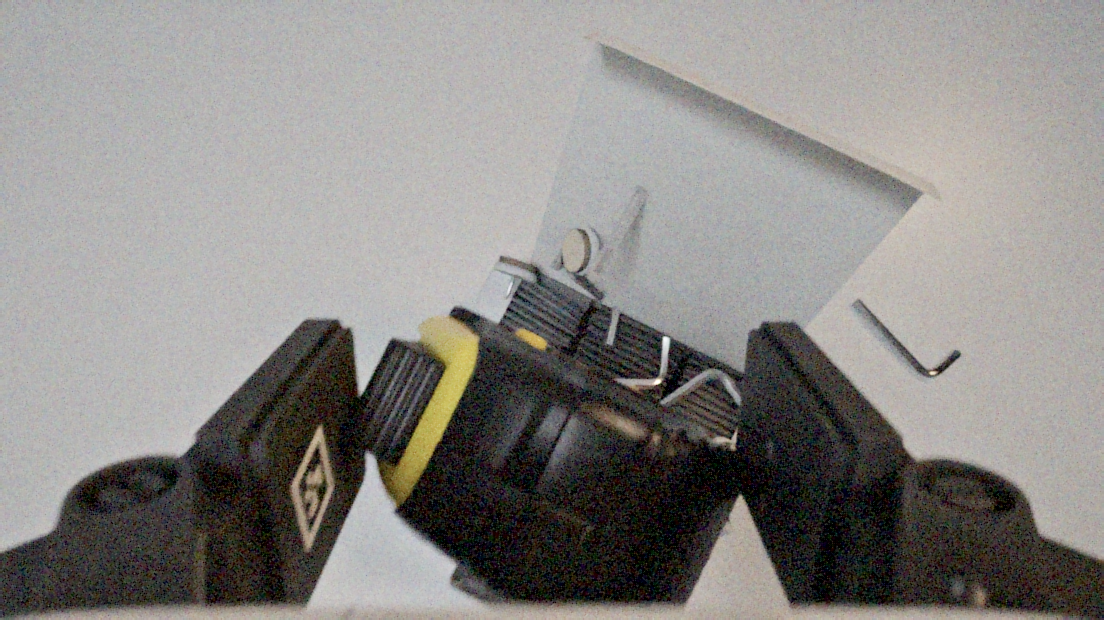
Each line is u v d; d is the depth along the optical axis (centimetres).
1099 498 40.4
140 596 5.6
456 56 45.6
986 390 41.5
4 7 47.3
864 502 7.8
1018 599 5.7
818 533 8.3
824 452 8.2
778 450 9.8
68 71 46.4
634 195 30.0
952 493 7.3
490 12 46.0
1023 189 43.1
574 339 42.7
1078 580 6.6
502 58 45.5
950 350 41.9
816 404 8.6
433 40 45.8
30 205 45.2
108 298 44.1
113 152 45.5
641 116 27.8
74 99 46.1
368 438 10.4
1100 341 41.7
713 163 28.0
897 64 44.5
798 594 9.0
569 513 9.2
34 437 43.1
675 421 10.6
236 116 45.6
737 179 28.0
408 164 44.7
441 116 45.1
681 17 45.5
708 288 32.8
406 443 10.4
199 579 6.2
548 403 9.4
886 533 7.3
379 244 44.0
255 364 43.2
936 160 43.5
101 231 44.8
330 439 10.2
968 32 44.6
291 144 45.2
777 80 44.6
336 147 45.0
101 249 44.6
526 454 9.3
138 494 7.2
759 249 30.0
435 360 10.5
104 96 46.1
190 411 43.0
